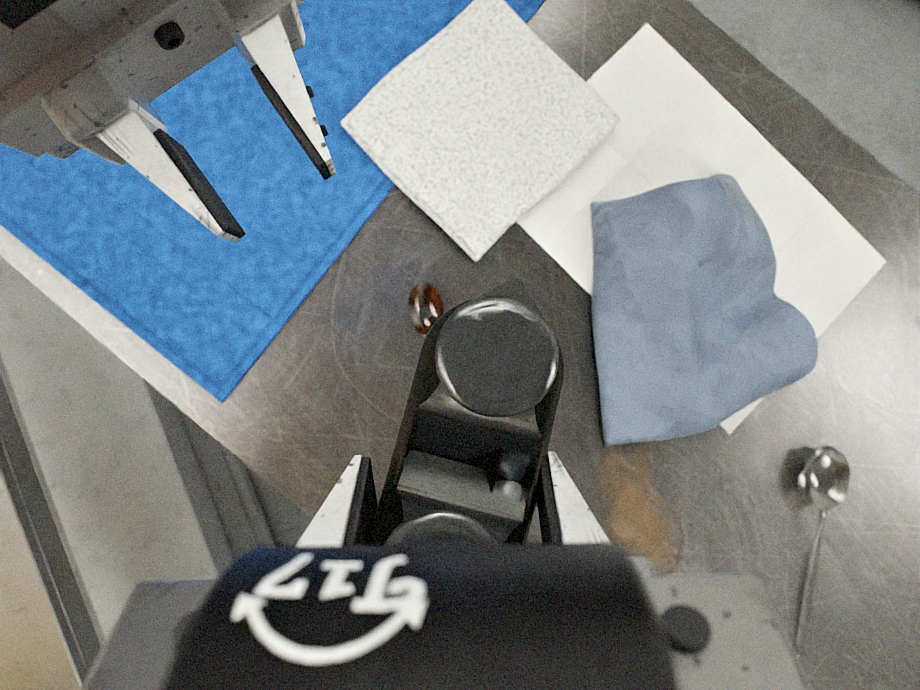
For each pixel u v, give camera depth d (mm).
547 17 513
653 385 463
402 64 490
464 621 53
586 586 57
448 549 67
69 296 481
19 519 581
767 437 499
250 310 482
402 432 141
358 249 493
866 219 514
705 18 519
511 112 489
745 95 516
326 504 122
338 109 496
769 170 513
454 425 127
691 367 456
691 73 515
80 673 577
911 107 1482
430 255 496
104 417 1106
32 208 480
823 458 495
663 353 460
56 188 481
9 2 101
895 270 513
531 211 501
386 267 493
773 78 519
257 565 62
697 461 495
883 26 1492
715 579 79
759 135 514
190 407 480
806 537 495
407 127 484
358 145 495
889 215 516
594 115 495
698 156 511
